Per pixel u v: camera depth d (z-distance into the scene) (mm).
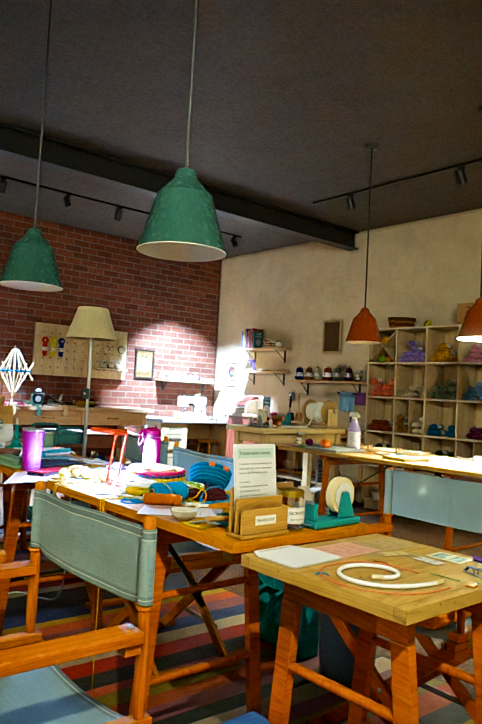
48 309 7642
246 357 8741
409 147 4861
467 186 5662
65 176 5970
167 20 3353
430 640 2286
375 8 3156
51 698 1432
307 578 1360
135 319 8397
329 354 7608
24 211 7278
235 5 3192
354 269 7414
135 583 1316
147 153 5273
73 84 4126
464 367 6035
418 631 1934
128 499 2030
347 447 4798
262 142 4915
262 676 2583
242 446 1650
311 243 7969
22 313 7442
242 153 5162
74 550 1519
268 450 1709
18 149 4938
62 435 4624
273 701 1530
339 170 5432
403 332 6588
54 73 3993
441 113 4262
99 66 3875
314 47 3538
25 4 3278
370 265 7242
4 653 1115
